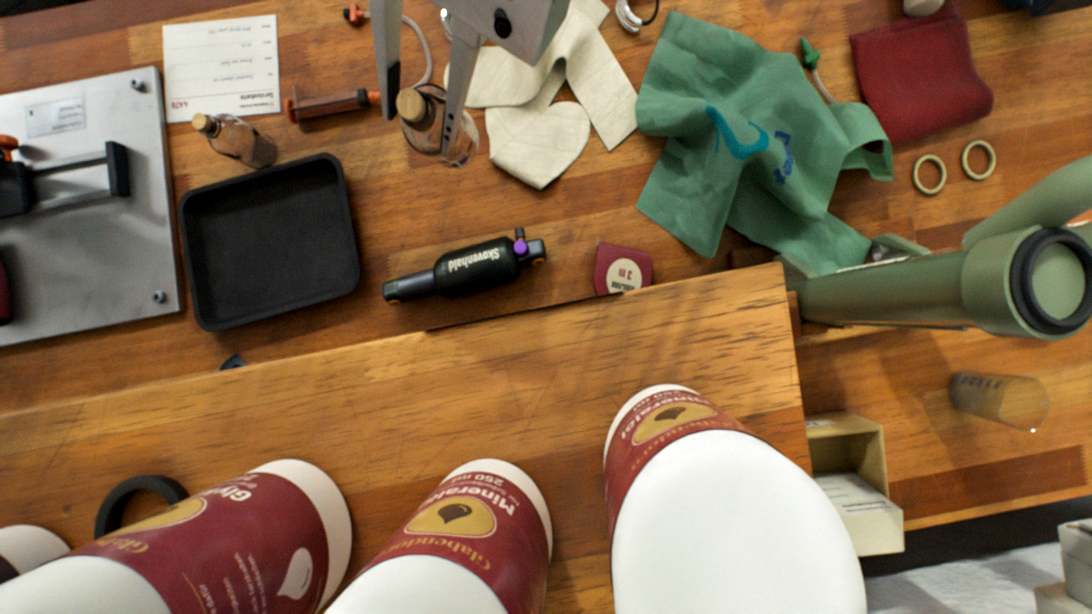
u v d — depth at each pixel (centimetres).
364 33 61.2
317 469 22.4
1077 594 41.3
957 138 60.6
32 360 60.1
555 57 58.6
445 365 23.1
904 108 58.6
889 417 59.6
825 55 61.0
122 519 22.9
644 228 60.4
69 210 59.4
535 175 59.0
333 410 23.0
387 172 60.7
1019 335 24.5
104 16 61.4
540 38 22.0
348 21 61.3
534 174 59.0
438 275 55.8
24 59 61.2
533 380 23.0
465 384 23.0
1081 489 59.3
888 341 59.9
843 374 59.8
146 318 59.6
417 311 60.2
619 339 23.1
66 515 22.9
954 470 59.4
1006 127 60.6
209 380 23.1
